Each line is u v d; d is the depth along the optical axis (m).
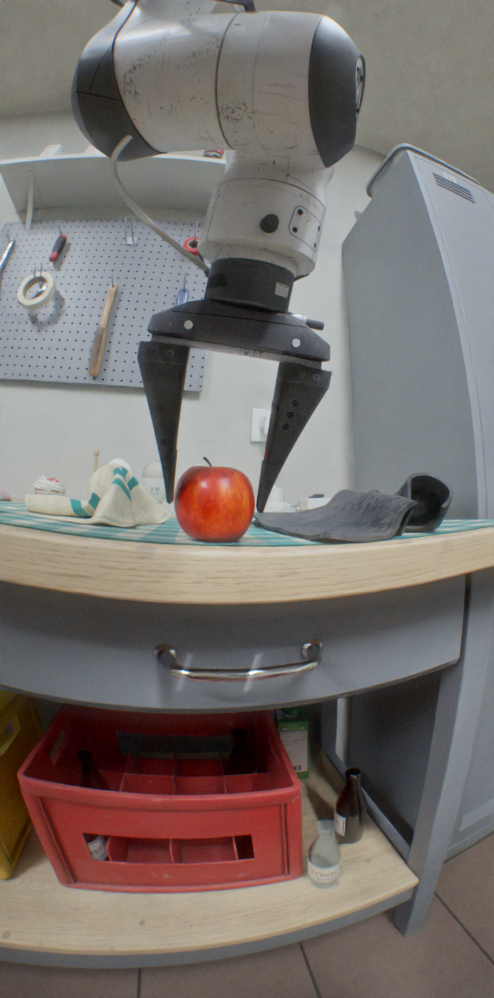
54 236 0.775
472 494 0.514
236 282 0.209
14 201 0.716
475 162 1.348
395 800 0.473
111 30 0.087
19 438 0.671
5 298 0.693
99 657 0.206
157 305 0.845
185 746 0.608
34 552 0.169
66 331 0.747
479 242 0.677
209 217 0.204
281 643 0.260
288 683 0.251
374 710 0.661
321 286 1.048
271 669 0.214
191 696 0.222
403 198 0.733
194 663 0.232
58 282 0.759
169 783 0.369
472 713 0.298
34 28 0.463
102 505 0.308
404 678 0.297
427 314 0.658
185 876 0.187
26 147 0.801
